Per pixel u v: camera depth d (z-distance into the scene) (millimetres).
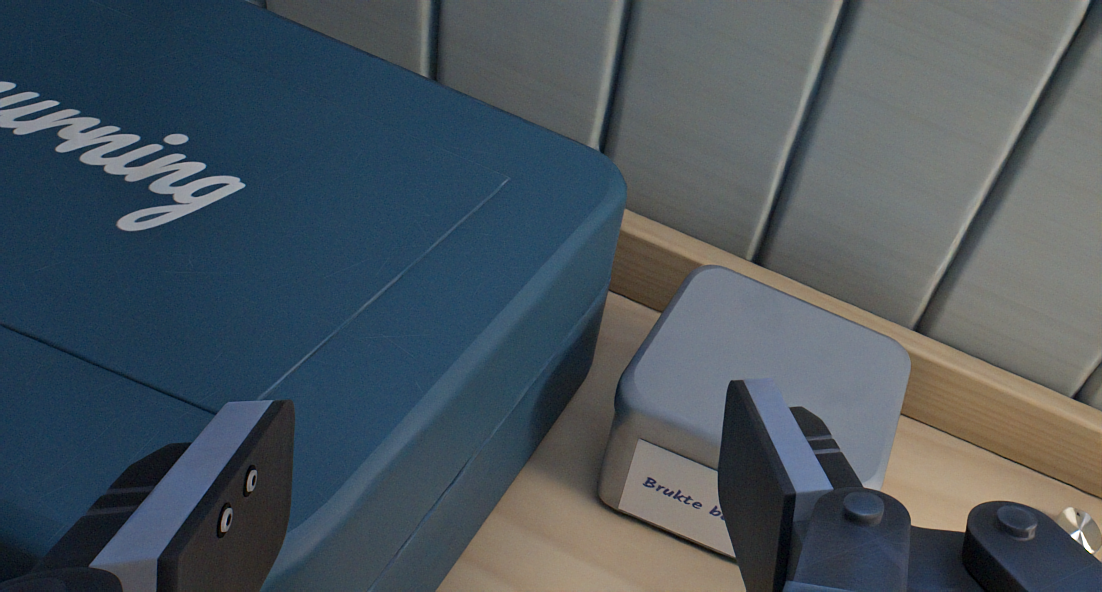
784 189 406
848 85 364
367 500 212
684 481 324
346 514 205
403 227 275
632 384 311
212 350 221
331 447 214
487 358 254
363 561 225
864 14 345
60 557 81
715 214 419
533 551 326
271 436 103
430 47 405
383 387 231
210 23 322
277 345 229
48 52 281
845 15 352
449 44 398
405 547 251
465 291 265
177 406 209
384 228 272
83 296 221
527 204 304
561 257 292
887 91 362
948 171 377
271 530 106
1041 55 338
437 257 272
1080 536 404
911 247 404
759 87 374
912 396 435
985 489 425
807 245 417
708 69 375
